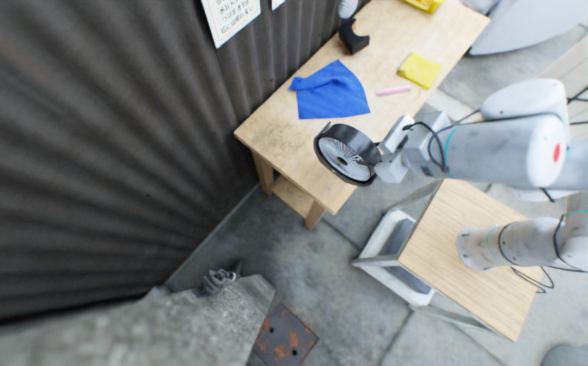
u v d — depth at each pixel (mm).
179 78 603
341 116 957
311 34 975
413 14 1132
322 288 1452
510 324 789
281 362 1335
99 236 751
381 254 1314
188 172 895
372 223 1573
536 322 1385
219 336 343
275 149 915
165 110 632
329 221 1580
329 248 1526
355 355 1342
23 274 609
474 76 1941
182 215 1073
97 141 546
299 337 1372
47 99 417
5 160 425
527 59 1991
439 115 445
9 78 367
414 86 1002
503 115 389
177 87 625
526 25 1707
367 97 986
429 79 1003
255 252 1522
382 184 1658
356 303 1425
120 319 220
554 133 324
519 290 821
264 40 759
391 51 1062
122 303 1164
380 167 526
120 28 434
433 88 998
